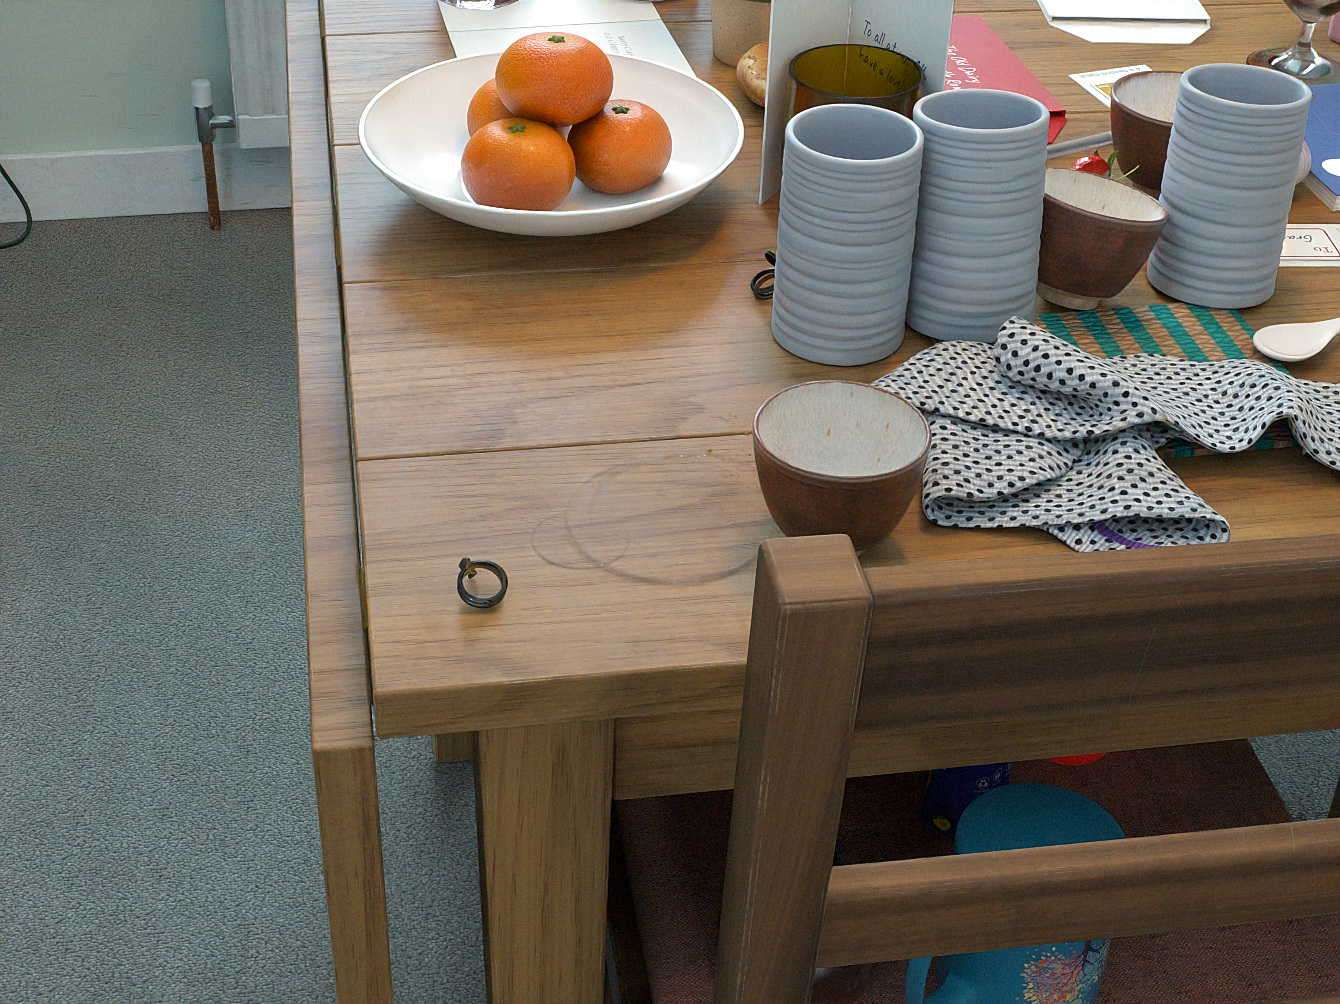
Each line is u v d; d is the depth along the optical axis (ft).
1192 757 4.004
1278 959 3.580
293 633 6.661
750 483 3.148
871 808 3.861
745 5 4.317
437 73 4.029
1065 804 3.411
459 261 3.687
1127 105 4.006
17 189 8.706
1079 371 3.164
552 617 2.865
